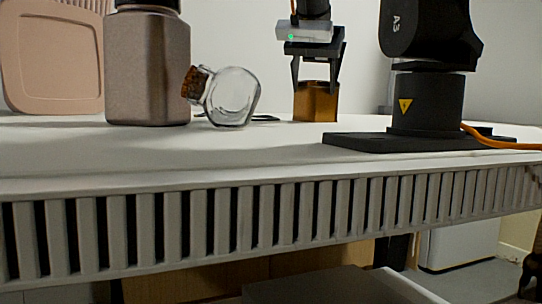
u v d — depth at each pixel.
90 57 0.712
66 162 0.200
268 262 1.602
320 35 0.571
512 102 1.056
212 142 0.319
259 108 1.259
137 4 0.446
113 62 0.457
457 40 0.328
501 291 1.801
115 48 0.454
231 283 1.540
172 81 0.470
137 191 0.166
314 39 0.580
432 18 0.315
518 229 2.119
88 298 1.478
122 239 0.167
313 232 0.215
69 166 0.189
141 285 1.379
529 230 2.058
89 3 0.710
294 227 0.209
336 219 0.219
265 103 1.265
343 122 0.749
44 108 0.634
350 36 1.369
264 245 0.199
